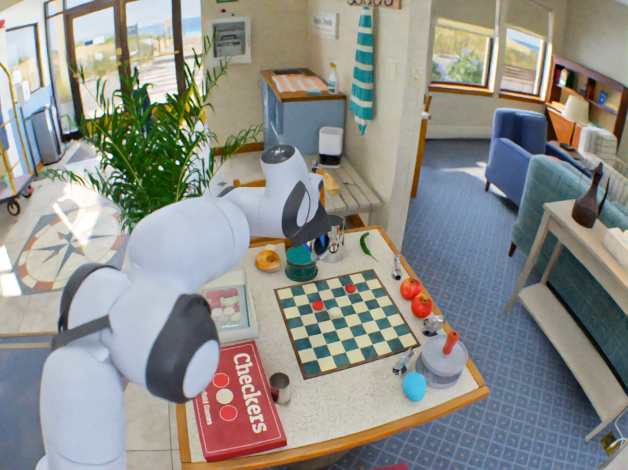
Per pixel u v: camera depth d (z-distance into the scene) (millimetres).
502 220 2849
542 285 1914
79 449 256
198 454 686
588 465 1066
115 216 2860
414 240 2605
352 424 765
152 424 1426
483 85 4144
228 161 3687
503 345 1798
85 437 260
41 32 3382
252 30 3118
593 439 1179
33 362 1585
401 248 2528
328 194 2195
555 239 1874
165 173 1431
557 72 3954
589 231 1360
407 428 760
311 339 969
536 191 1971
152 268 362
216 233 416
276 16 3083
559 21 3535
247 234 487
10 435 1155
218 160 3714
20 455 1084
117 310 329
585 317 1656
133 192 1451
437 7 3366
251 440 694
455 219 2842
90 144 4425
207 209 426
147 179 1350
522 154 2611
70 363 275
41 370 1554
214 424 720
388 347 943
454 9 3404
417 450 1353
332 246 1200
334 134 2342
